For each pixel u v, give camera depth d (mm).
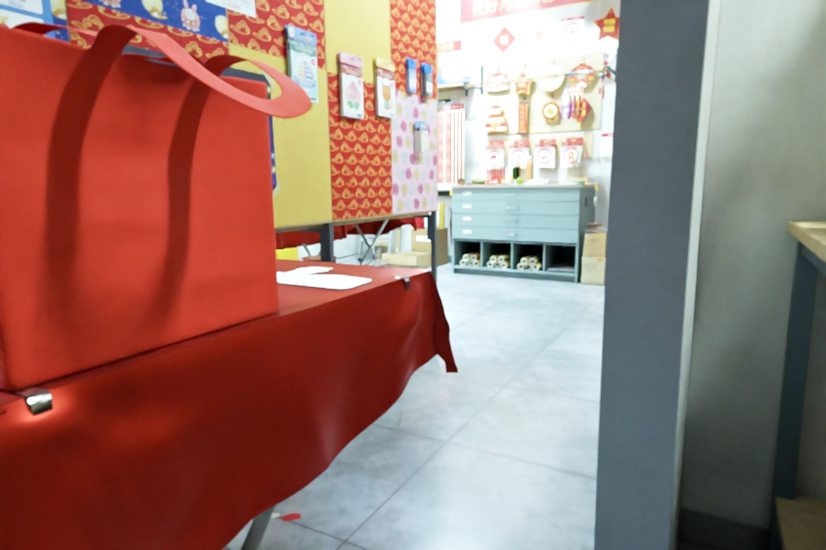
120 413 464
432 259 3289
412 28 2844
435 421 2078
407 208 2931
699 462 1358
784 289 1220
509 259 5344
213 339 551
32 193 414
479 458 1799
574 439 1926
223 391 553
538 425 2037
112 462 449
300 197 2174
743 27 1186
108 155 470
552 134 5409
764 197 1212
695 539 1386
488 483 1651
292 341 642
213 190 565
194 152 544
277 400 613
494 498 1574
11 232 403
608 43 5052
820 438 1231
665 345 787
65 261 438
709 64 959
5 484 386
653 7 733
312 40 2143
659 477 819
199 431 527
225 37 1803
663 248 769
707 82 949
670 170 751
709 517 1363
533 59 5391
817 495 1251
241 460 579
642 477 831
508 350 2938
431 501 1562
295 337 648
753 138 1206
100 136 462
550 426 2028
